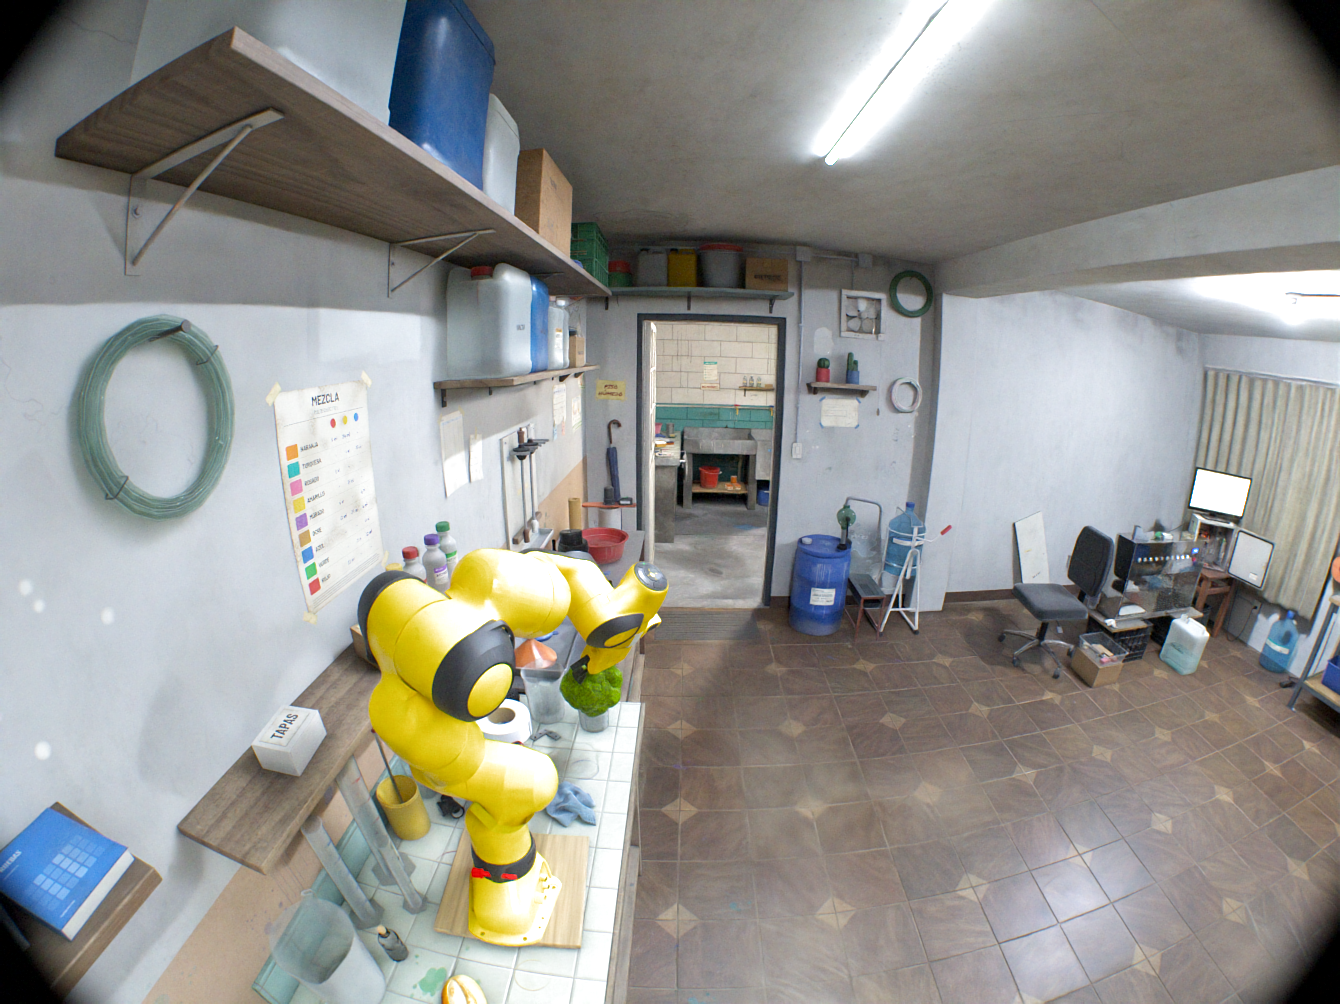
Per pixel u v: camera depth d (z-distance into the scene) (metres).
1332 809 0.993
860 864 1.667
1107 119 0.821
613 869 0.896
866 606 3.336
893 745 2.365
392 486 1.112
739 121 1.360
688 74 1.068
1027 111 0.936
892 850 1.713
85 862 0.191
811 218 2.485
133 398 0.398
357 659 0.864
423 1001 0.539
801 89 1.106
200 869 0.408
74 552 0.317
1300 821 1.046
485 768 0.688
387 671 0.530
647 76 1.080
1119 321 3.218
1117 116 0.788
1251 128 0.551
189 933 0.345
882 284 3.280
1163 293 2.310
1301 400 2.067
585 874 0.863
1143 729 2.063
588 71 1.039
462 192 0.714
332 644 0.852
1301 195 0.598
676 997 1.158
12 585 0.235
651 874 1.677
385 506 1.081
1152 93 0.634
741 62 0.991
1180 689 2.303
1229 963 0.701
